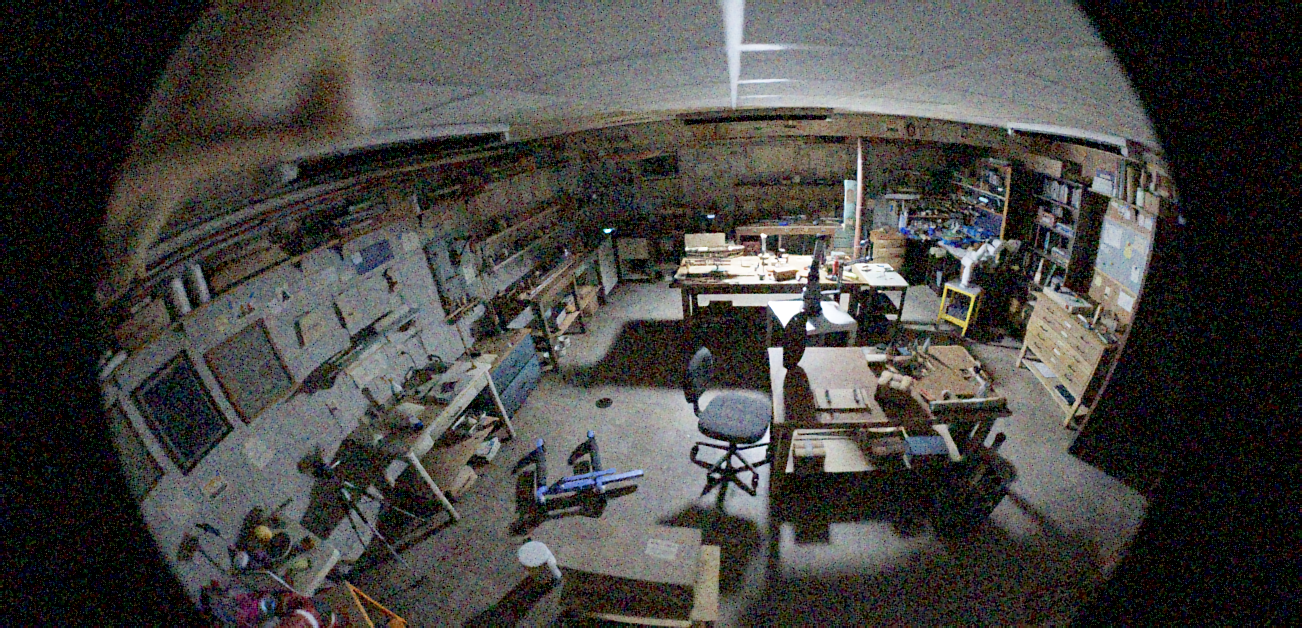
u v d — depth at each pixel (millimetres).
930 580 1375
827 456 2199
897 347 2153
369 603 1244
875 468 2022
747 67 958
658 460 2617
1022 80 590
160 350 850
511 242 3966
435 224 2845
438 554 1926
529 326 4175
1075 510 1270
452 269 3034
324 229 1760
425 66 522
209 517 921
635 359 3900
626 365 3816
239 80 66
